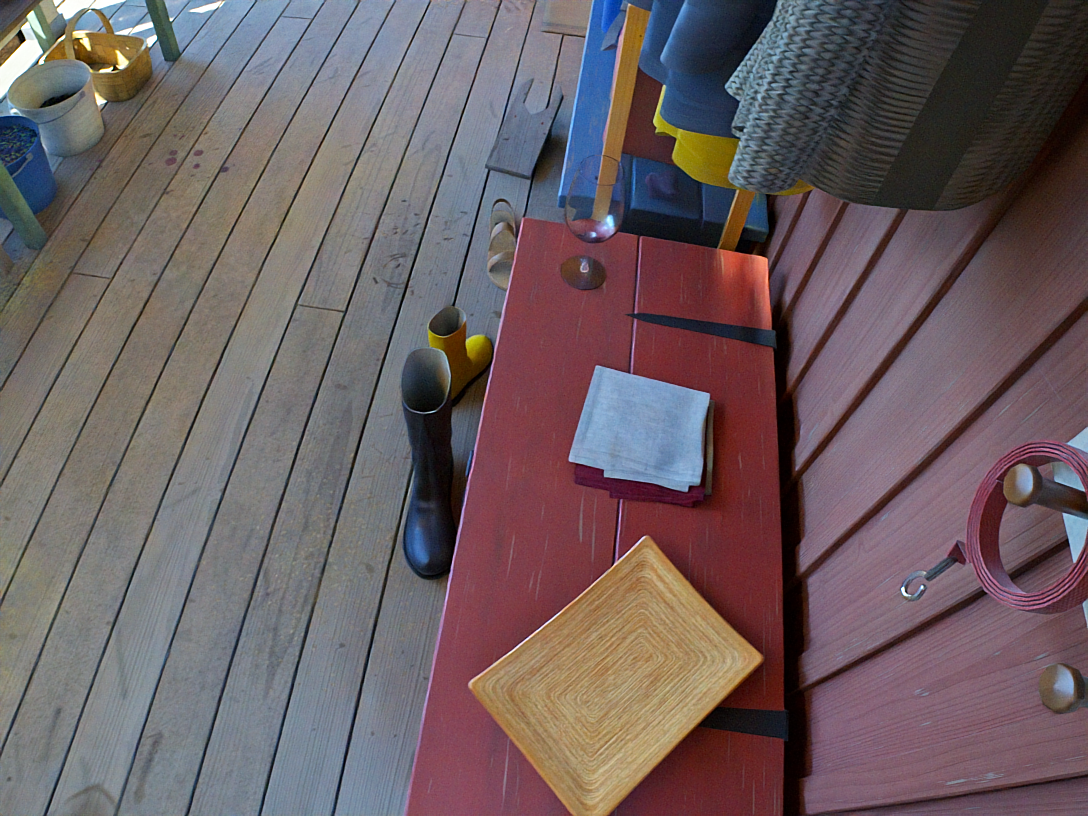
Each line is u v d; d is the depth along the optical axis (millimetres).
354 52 2213
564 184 1290
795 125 476
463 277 1744
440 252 1781
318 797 1130
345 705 1214
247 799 1115
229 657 1236
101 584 1278
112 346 1558
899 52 434
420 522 1346
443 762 754
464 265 1792
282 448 1465
